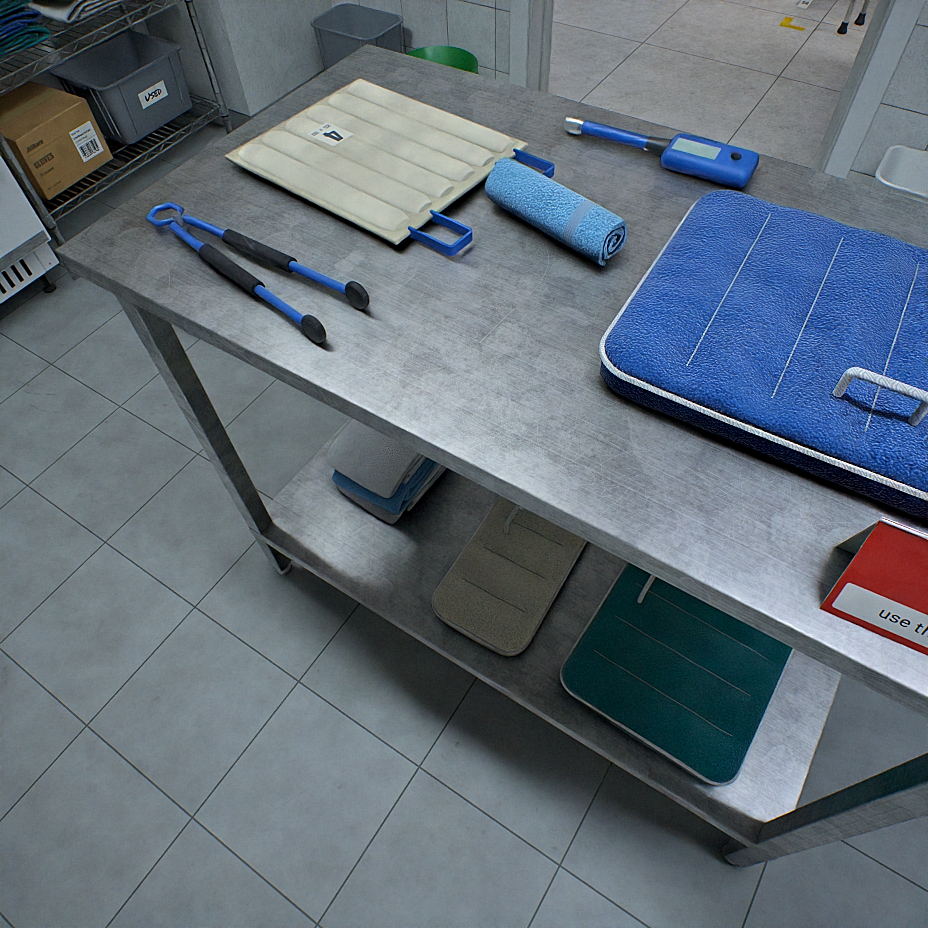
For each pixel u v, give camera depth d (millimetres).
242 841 1209
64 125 2053
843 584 485
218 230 769
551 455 595
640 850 1181
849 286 633
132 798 1256
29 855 1204
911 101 1787
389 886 1163
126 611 1474
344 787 1257
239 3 2269
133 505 1632
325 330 669
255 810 1238
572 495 570
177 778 1274
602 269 734
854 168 1985
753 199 716
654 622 1161
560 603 1240
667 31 2988
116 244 790
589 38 2969
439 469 1398
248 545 1559
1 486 1677
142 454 1720
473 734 1304
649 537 545
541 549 1248
